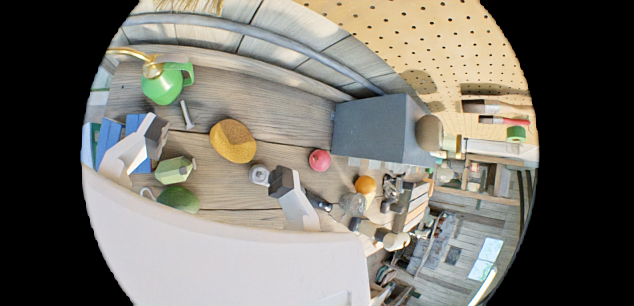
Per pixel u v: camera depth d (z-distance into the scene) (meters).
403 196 0.736
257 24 0.190
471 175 1.005
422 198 0.836
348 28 0.161
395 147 0.298
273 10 0.159
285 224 0.103
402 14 0.109
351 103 0.406
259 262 0.054
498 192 0.652
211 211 0.294
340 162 0.485
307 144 0.414
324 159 0.388
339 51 0.255
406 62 0.201
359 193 0.462
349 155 0.400
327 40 0.226
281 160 0.379
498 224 1.215
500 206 1.270
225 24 0.163
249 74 0.309
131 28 0.081
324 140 0.443
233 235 0.054
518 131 0.146
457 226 1.965
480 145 0.747
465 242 1.748
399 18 0.117
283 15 0.171
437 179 1.385
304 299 0.054
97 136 0.395
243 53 0.279
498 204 1.319
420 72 0.214
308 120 0.409
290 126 0.383
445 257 2.014
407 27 0.127
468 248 1.646
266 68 0.290
